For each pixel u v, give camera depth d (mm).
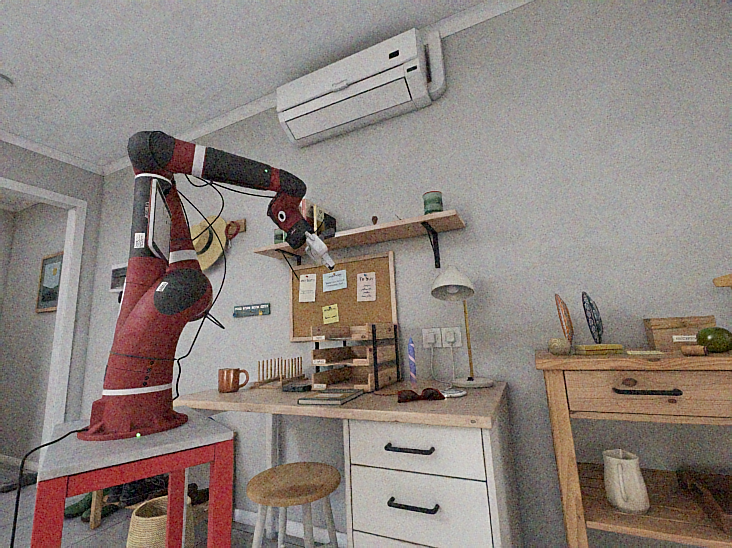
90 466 569
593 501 941
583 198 1356
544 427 1301
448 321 1514
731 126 1191
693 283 1174
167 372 804
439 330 1517
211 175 991
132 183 2761
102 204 2913
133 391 745
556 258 1366
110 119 2315
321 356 1421
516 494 1238
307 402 1082
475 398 1051
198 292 854
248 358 1977
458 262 1533
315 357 1381
